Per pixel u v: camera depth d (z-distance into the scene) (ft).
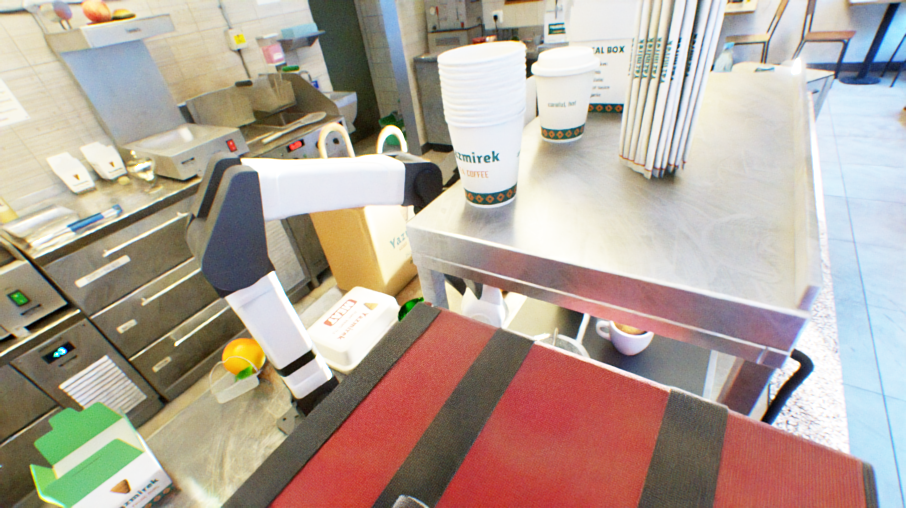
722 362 2.206
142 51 6.325
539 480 0.894
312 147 7.235
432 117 12.763
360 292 2.756
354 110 9.334
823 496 0.784
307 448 1.017
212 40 7.496
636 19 1.250
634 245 1.115
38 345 4.750
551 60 1.590
